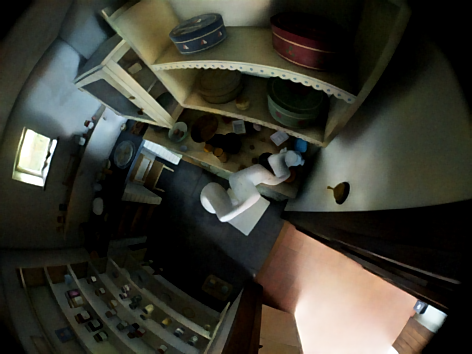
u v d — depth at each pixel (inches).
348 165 16.75
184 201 80.86
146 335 29.68
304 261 58.64
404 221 4.26
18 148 18.37
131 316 32.40
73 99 33.32
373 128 10.91
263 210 68.50
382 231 6.24
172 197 83.40
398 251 3.91
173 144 48.43
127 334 26.99
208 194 24.22
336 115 14.67
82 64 28.58
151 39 14.29
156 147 65.75
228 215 22.58
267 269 62.89
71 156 39.83
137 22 10.54
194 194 79.98
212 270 69.85
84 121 42.30
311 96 17.08
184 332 37.88
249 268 65.32
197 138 39.33
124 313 33.33
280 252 62.94
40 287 17.29
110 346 19.20
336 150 23.46
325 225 17.38
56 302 16.86
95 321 21.67
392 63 4.85
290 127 21.24
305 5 6.97
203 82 23.66
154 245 81.42
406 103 4.55
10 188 16.32
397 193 5.89
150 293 57.59
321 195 24.89
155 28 13.39
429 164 2.69
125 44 13.47
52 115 27.81
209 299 66.85
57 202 39.94
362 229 8.94
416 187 3.87
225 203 23.23
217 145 42.79
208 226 74.76
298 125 19.95
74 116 37.08
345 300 45.51
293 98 17.79
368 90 7.06
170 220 81.23
